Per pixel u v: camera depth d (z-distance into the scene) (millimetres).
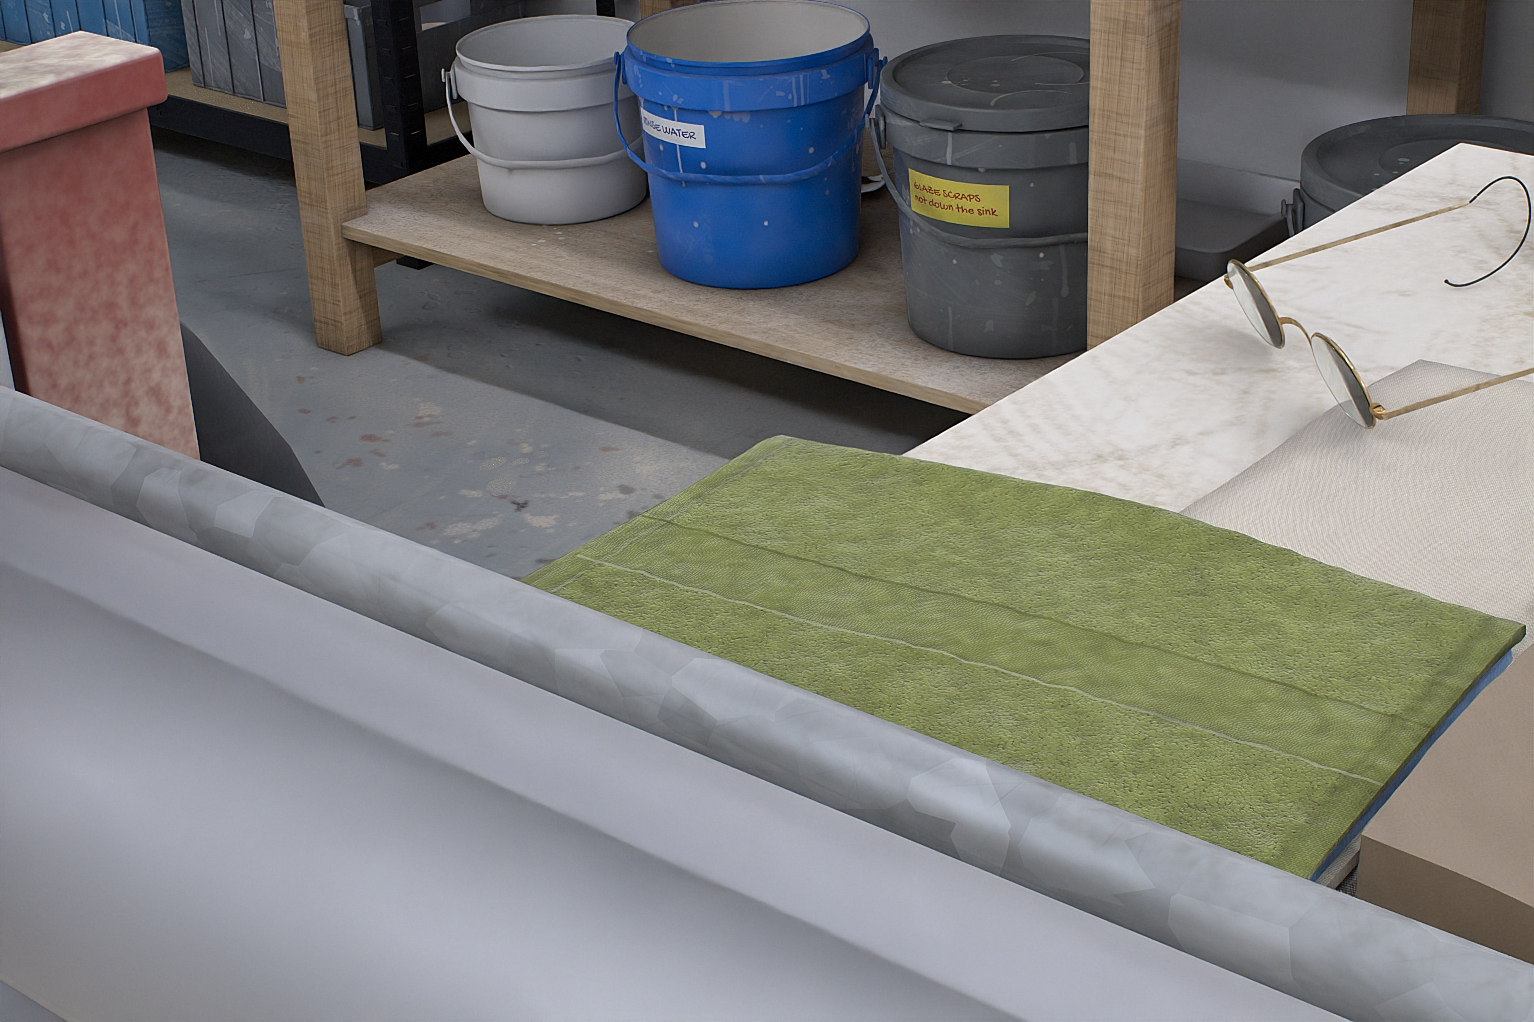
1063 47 2707
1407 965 298
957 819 335
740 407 2985
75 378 539
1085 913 364
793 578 665
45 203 522
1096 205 2349
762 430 2923
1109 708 595
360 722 413
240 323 3299
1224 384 817
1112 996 338
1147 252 2343
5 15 3973
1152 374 827
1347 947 302
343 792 402
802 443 740
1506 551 702
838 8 2913
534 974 368
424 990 378
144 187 540
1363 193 2233
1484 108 2847
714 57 2971
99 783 427
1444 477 745
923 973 346
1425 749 593
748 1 2957
